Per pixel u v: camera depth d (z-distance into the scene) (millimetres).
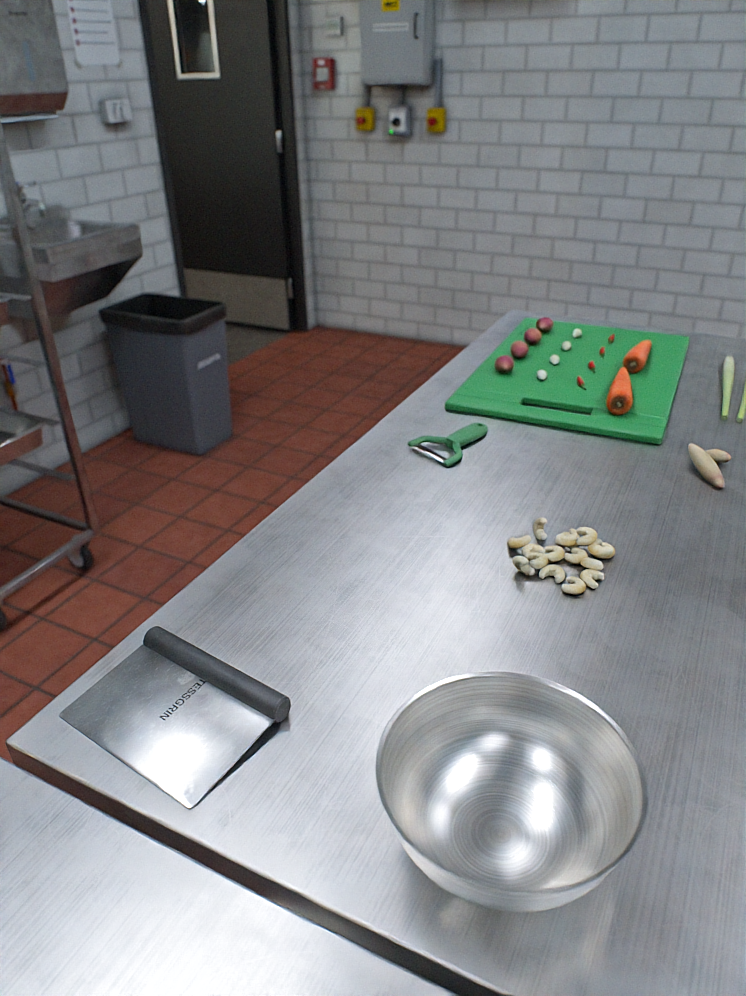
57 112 2459
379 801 493
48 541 2370
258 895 437
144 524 2449
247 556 744
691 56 2875
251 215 3942
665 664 600
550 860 448
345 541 764
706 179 3056
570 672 594
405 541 762
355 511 815
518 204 3458
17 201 1682
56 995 388
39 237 2396
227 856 460
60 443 2803
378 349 3920
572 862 437
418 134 3514
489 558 734
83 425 2887
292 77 3552
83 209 2650
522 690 497
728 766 511
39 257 2166
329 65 3506
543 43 3090
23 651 1918
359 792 499
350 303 4132
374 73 3349
